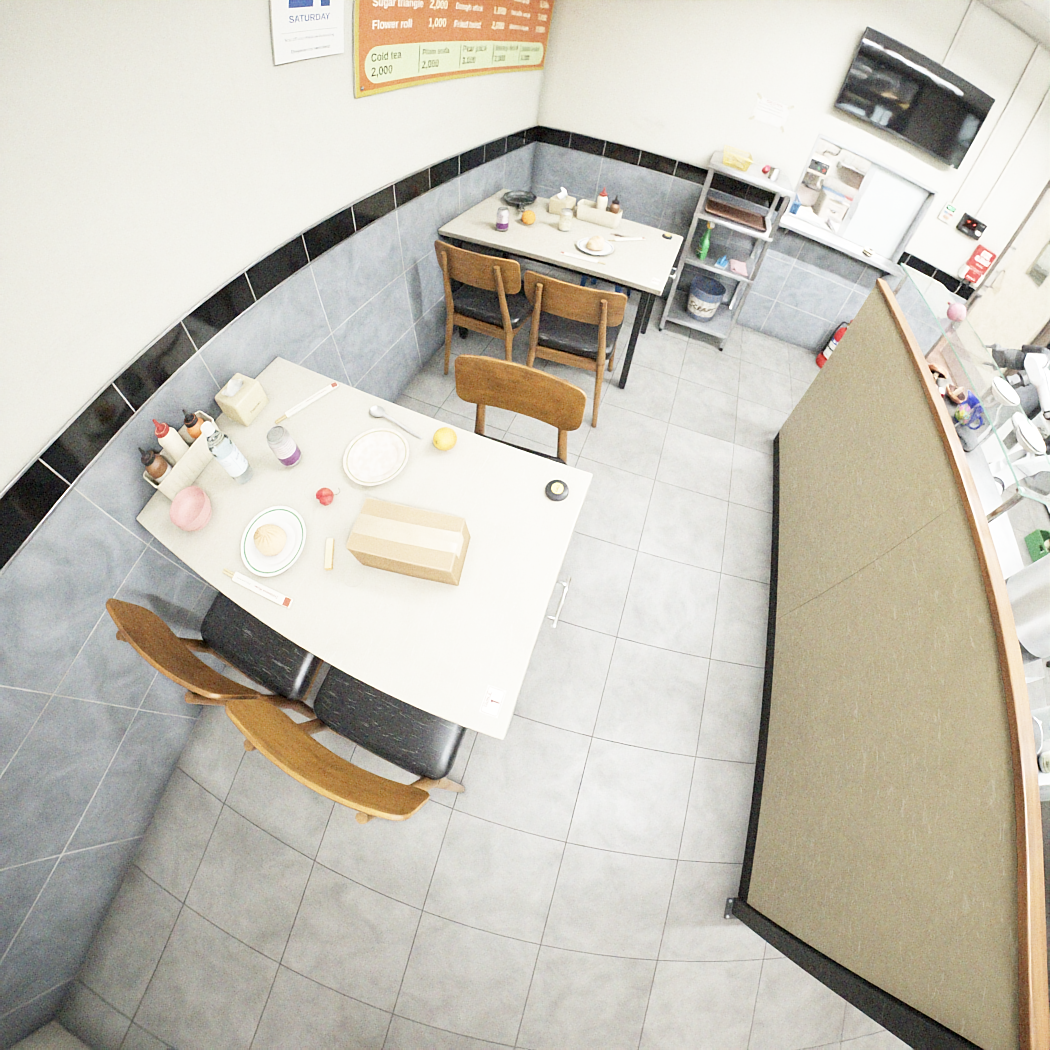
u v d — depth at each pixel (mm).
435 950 547
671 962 677
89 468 434
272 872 516
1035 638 657
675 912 817
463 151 1727
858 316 1759
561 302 1695
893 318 1432
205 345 757
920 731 683
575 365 1975
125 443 537
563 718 1237
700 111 2181
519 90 1957
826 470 1654
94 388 436
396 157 1311
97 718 357
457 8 1149
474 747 1080
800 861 760
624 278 1862
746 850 1002
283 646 767
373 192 1263
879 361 1473
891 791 657
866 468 1355
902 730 733
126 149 360
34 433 297
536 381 1267
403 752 724
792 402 2756
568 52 2007
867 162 4901
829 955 460
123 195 395
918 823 539
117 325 472
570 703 1280
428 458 1016
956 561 812
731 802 1137
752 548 1928
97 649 407
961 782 514
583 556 1694
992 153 1905
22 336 253
